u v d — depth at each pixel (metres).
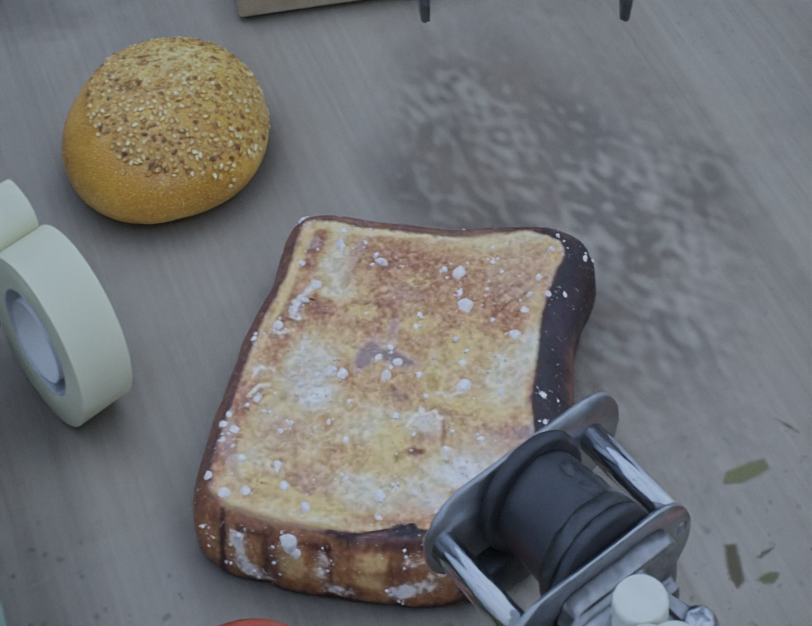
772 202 0.693
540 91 0.738
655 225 0.689
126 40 0.773
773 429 0.627
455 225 0.695
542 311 0.630
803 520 0.604
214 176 0.690
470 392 0.611
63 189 0.720
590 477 0.498
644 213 0.693
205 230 0.702
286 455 0.599
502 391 0.609
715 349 0.651
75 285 0.613
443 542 0.499
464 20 0.768
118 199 0.690
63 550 0.614
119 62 0.708
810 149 0.709
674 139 0.717
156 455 0.637
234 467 0.597
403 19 0.771
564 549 0.482
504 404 0.607
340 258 0.652
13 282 0.622
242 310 0.676
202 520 0.595
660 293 0.668
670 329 0.658
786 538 0.600
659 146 0.715
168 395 0.653
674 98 0.731
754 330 0.655
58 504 0.626
